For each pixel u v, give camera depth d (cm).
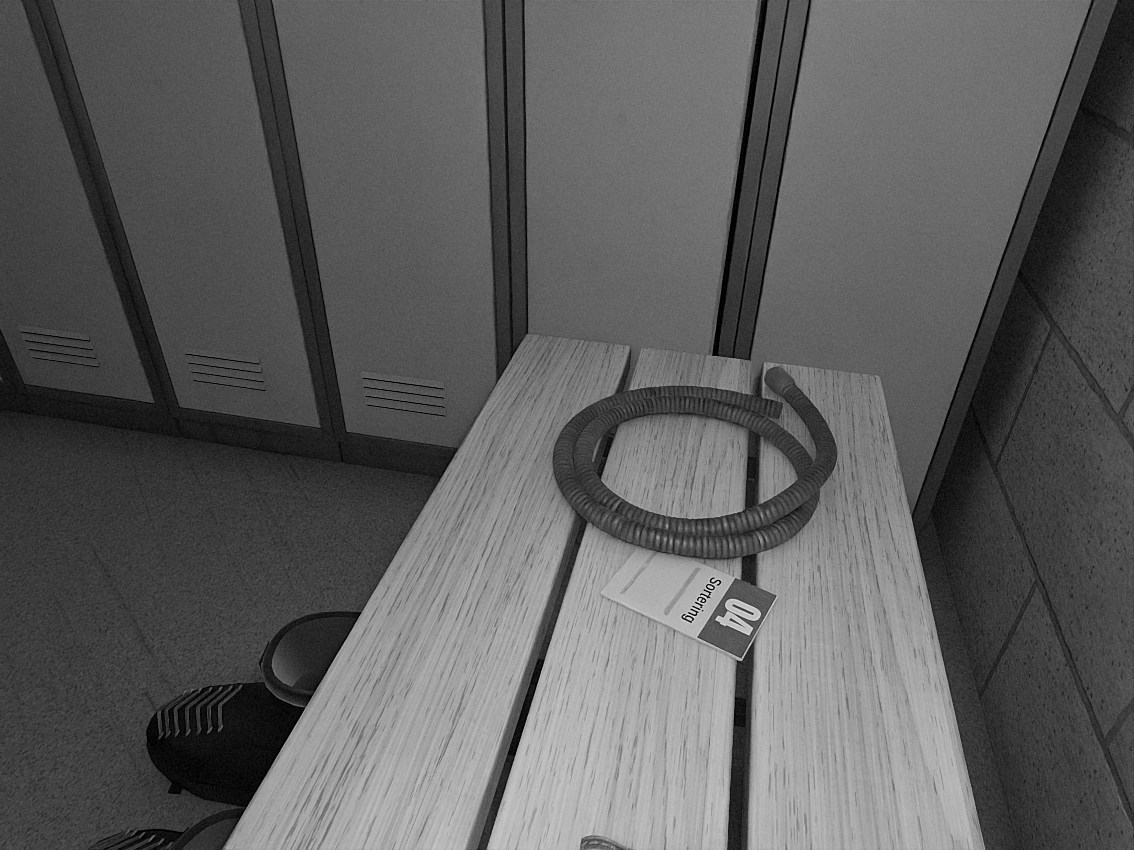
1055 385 83.6
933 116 81.0
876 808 33.8
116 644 96.6
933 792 34.5
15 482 122.9
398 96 92.2
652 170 86.5
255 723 75.2
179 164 103.7
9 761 83.3
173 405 128.5
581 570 45.6
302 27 90.3
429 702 37.9
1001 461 95.5
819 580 45.2
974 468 104.5
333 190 100.8
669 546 45.7
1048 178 81.8
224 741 76.0
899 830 33.0
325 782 34.4
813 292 94.1
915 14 76.5
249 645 96.8
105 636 97.6
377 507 119.3
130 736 86.1
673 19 77.7
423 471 125.6
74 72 100.0
